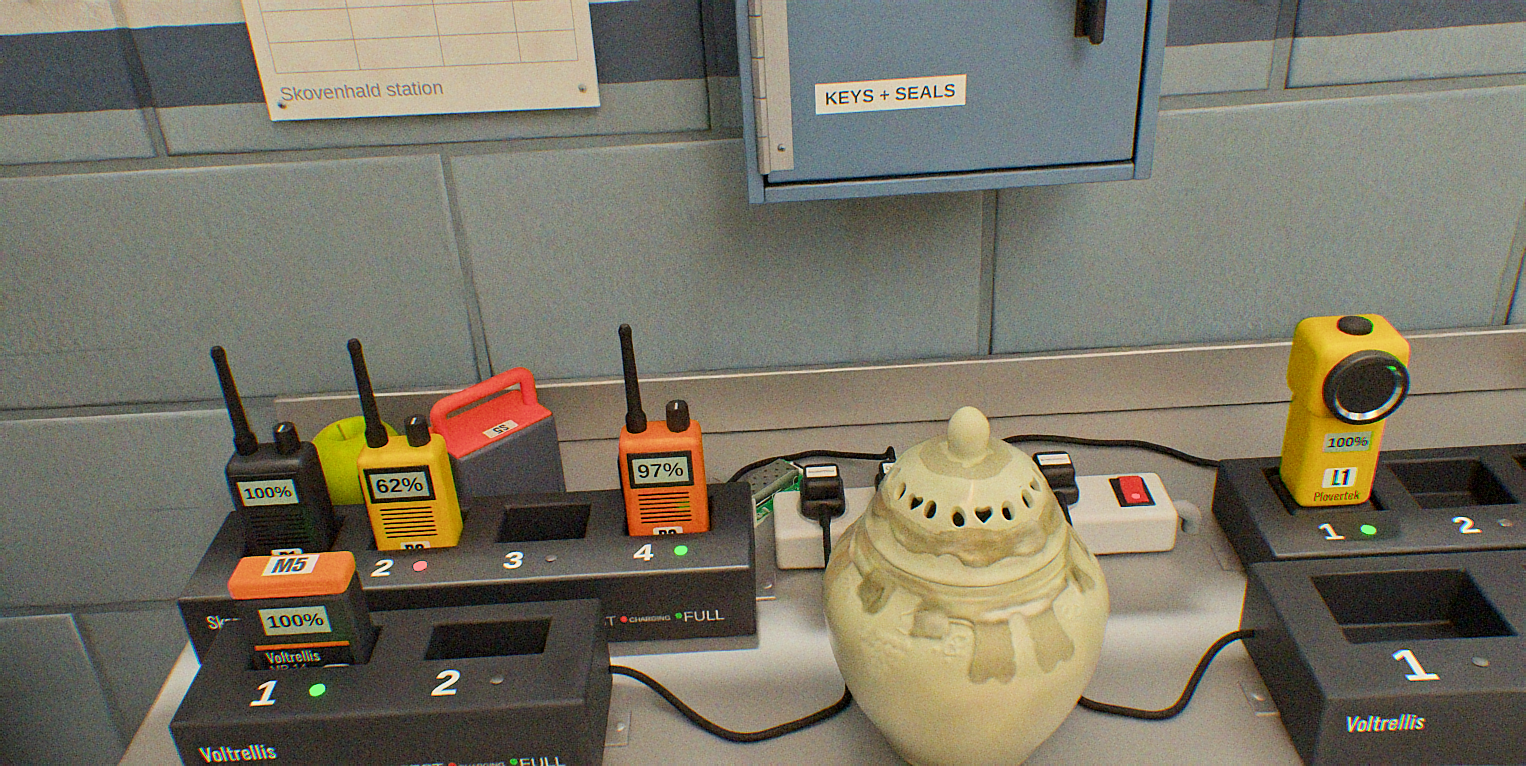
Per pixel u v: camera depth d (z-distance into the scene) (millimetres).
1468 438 1061
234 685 785
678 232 1072
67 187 1047
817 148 863
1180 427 1100
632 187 1052
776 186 879
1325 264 1094
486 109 1001
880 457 1054
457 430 999
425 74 987
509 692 764
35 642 1287
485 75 988
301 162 1040
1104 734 802
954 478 701
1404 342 851
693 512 907
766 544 990
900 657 704
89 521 1214
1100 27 794
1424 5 987
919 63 835
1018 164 871
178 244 1073
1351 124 1033
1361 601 842
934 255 1086
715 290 1100
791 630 902
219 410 1157
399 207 1058
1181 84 1015
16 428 1162
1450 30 997
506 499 957
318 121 1021
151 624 1277
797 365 1139
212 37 988
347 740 766
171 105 1014
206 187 1048
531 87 993
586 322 1113
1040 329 1122
